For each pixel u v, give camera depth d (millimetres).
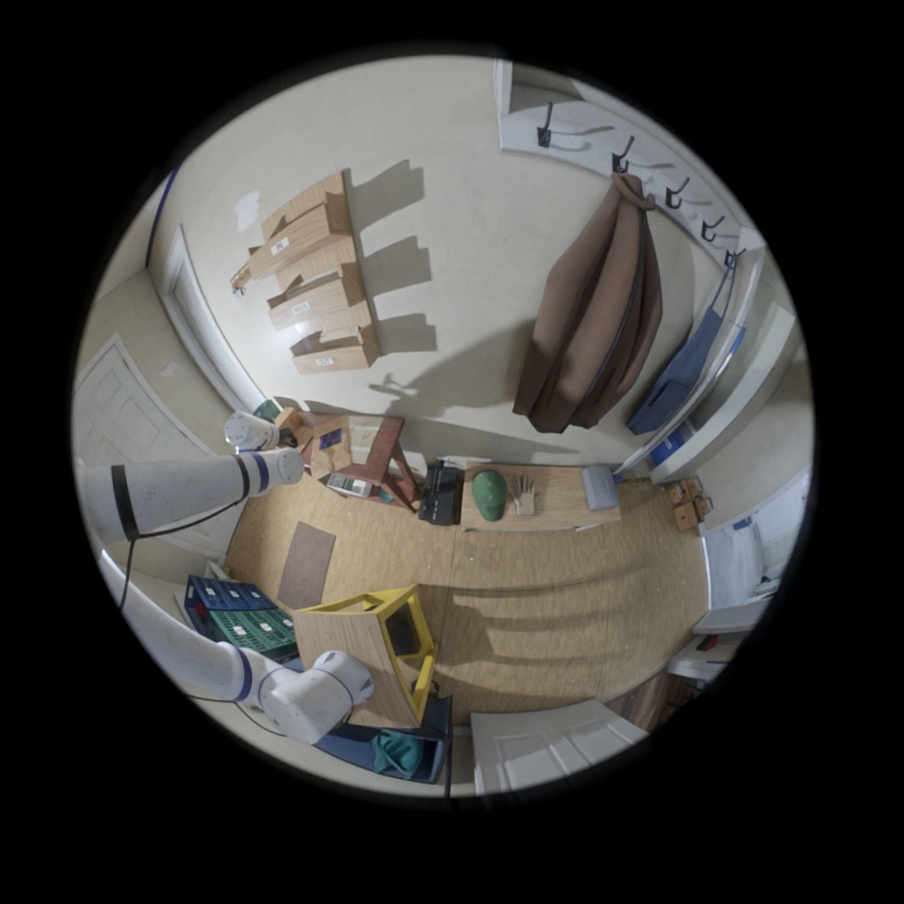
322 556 949
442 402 664
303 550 957
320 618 288
